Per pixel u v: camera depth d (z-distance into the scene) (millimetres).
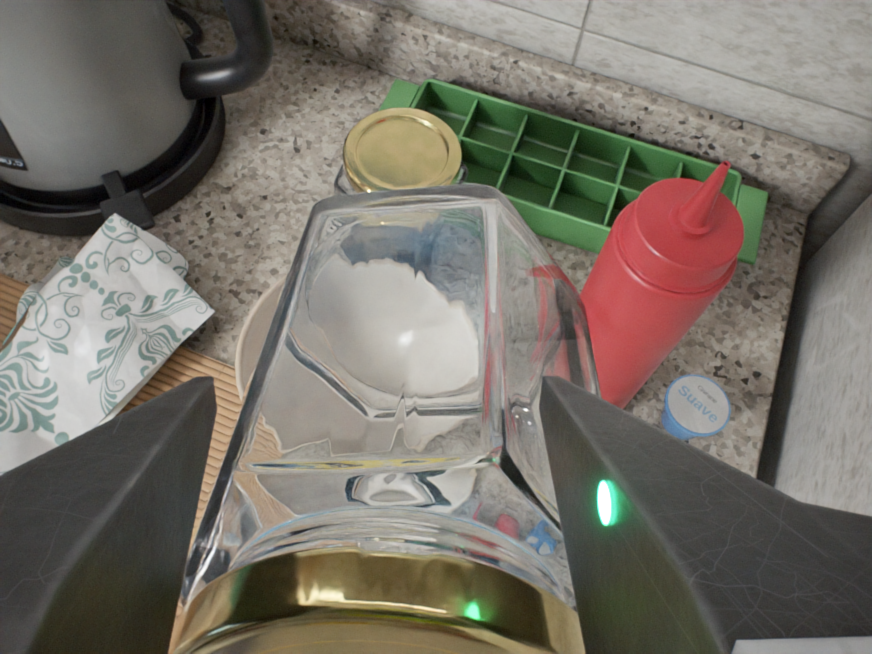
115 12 391
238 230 483
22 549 61
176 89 457
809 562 61
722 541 64
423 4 503
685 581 59
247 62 441
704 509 70
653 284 295
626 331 327
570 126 502
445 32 505
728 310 473
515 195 502
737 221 292
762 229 504
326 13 524
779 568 60
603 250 319
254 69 446
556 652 89
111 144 435
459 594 87
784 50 431
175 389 102
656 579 65
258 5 410
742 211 472
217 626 89
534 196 502
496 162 502
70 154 429
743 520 68
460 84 532
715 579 59
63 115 407
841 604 57
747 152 485
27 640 52
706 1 425
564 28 476
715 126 478
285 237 482
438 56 518
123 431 86
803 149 472
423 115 406
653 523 67
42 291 404
